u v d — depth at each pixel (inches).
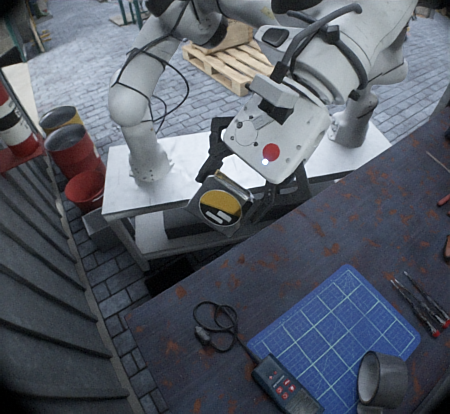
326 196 27.35
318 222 25.35
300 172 11.37
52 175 73.92
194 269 55.50
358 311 19.89
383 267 22.25
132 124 28.95
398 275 21.72
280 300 20.78
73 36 154.07
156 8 20.42
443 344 17.86
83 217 55.21
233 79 95.58
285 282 21.70
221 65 102.91
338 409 15.76
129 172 40.30
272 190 11.63
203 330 18.83
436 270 21.81
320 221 25.42
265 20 17.64
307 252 23.38
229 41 109.90
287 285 21.54
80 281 49.32
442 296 20.29
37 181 57.86
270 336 18.99
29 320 25.07
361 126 40.57
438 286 20.87
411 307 19.93
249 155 11.81
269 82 8.85
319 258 22.99
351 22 9.13
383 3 8.63
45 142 61.70
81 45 141.28
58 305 35.90
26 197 44.98
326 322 19.48
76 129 66.71
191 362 18.06
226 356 18.30
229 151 13.59
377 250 23.31
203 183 12.53
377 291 20.82
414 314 19.56
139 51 23.47
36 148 39.21
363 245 23.68
